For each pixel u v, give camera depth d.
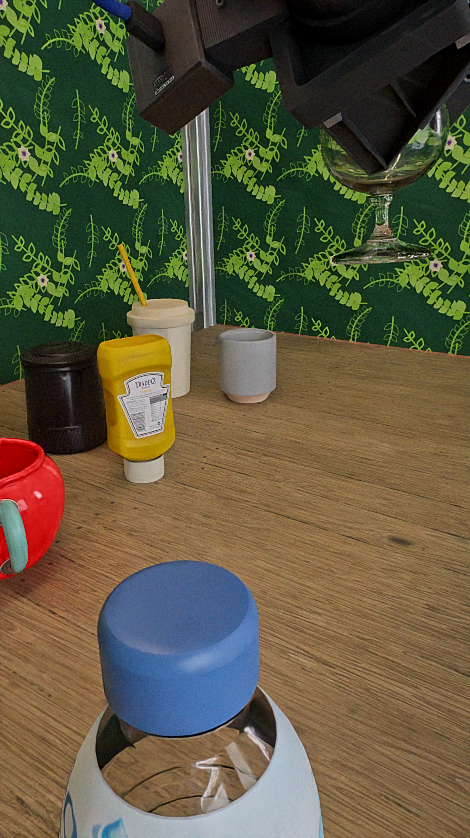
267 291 1.194
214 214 1.207
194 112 0.287
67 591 0.465
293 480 0.623
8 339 0.926
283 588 0.461
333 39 0.255
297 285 1.152
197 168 1.150
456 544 0.510
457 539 0.517
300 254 1.128
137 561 0.498
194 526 0.546
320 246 1.100
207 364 1.019
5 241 0.891
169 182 1.148
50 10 0.883
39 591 0.466
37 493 0.454
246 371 0.806
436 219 0.974
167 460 0.675
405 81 0.280
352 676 0.380
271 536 0.527
